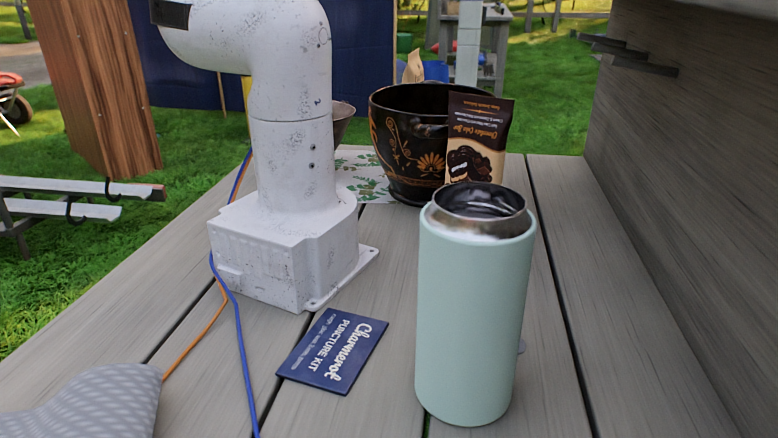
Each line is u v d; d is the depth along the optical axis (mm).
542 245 603
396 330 462
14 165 3138
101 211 2192
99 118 2758
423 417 375
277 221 491
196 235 624
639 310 490
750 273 360
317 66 443
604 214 677
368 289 520
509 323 330
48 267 2118
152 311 488
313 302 493
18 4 7922
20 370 418
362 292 515
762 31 369
